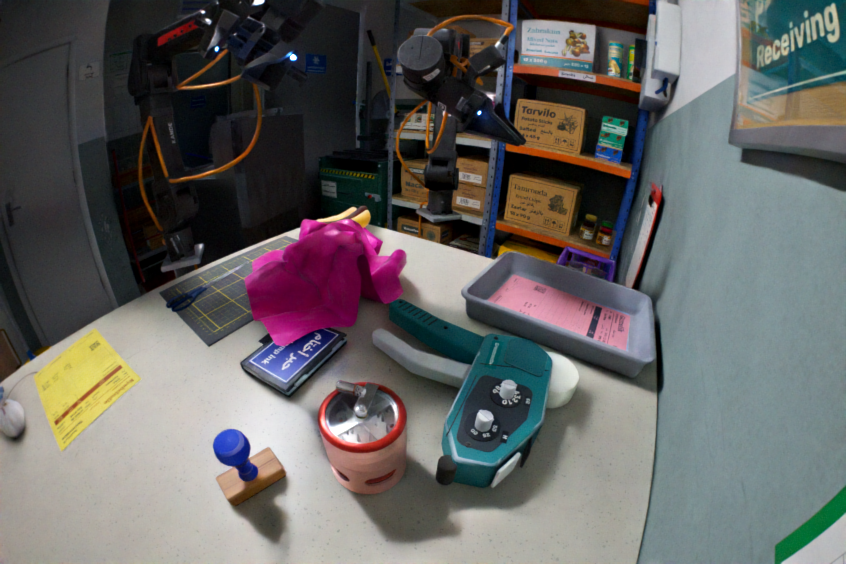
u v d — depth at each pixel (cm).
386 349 34.4
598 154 136.1
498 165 162.4
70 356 27.4
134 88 33.8
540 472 24.3
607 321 43.9
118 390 25.6
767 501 7.3
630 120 151.9
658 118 95.5
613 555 16.9
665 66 55.8
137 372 28.8
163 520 16.0
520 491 22.8
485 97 38.0
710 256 27.7
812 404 6.9
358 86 238.8
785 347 10.8
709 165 31.7
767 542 5.6
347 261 39.0
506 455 22.0
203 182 130.1
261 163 131.2
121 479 17.3
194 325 37.5
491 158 162.8
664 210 61.6
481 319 42.5
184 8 183.1
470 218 185.2
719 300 22.9
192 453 22.3
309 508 20.5
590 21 132.4
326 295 45.2
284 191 153.7
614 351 32.9
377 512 20.9
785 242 12.5
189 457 21.8
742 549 7.0
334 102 228.0
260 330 38.7
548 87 167.0
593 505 21.1
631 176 127.8
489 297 48.4
